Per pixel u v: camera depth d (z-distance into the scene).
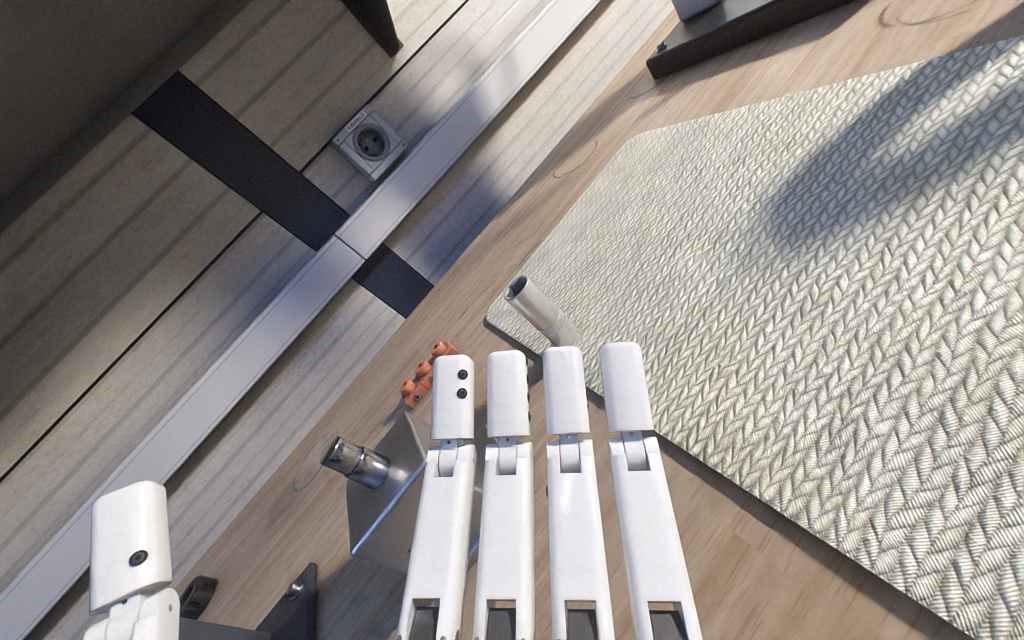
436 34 0.596
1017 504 0.108
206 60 0.482
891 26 0.272
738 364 0.187
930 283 0.155
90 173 0.458
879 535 0.121
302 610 0.288
